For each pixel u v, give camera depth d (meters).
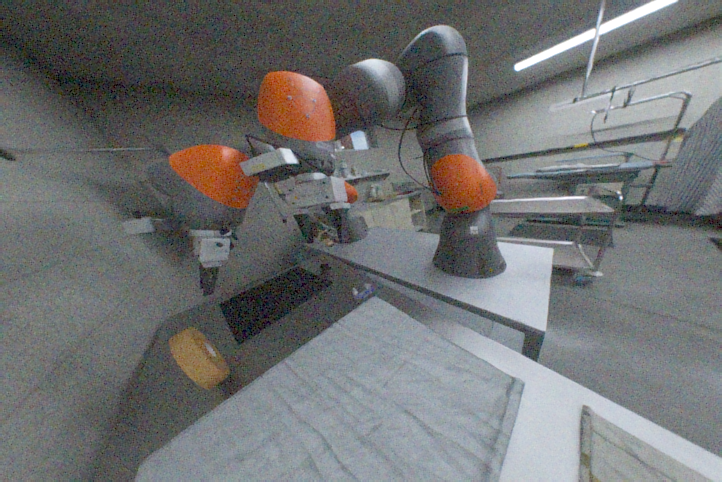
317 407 0.296
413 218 3.034
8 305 0.309
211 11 0.844
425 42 0.370
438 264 0.644
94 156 0.897
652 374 0.775
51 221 0.475
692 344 0.858
